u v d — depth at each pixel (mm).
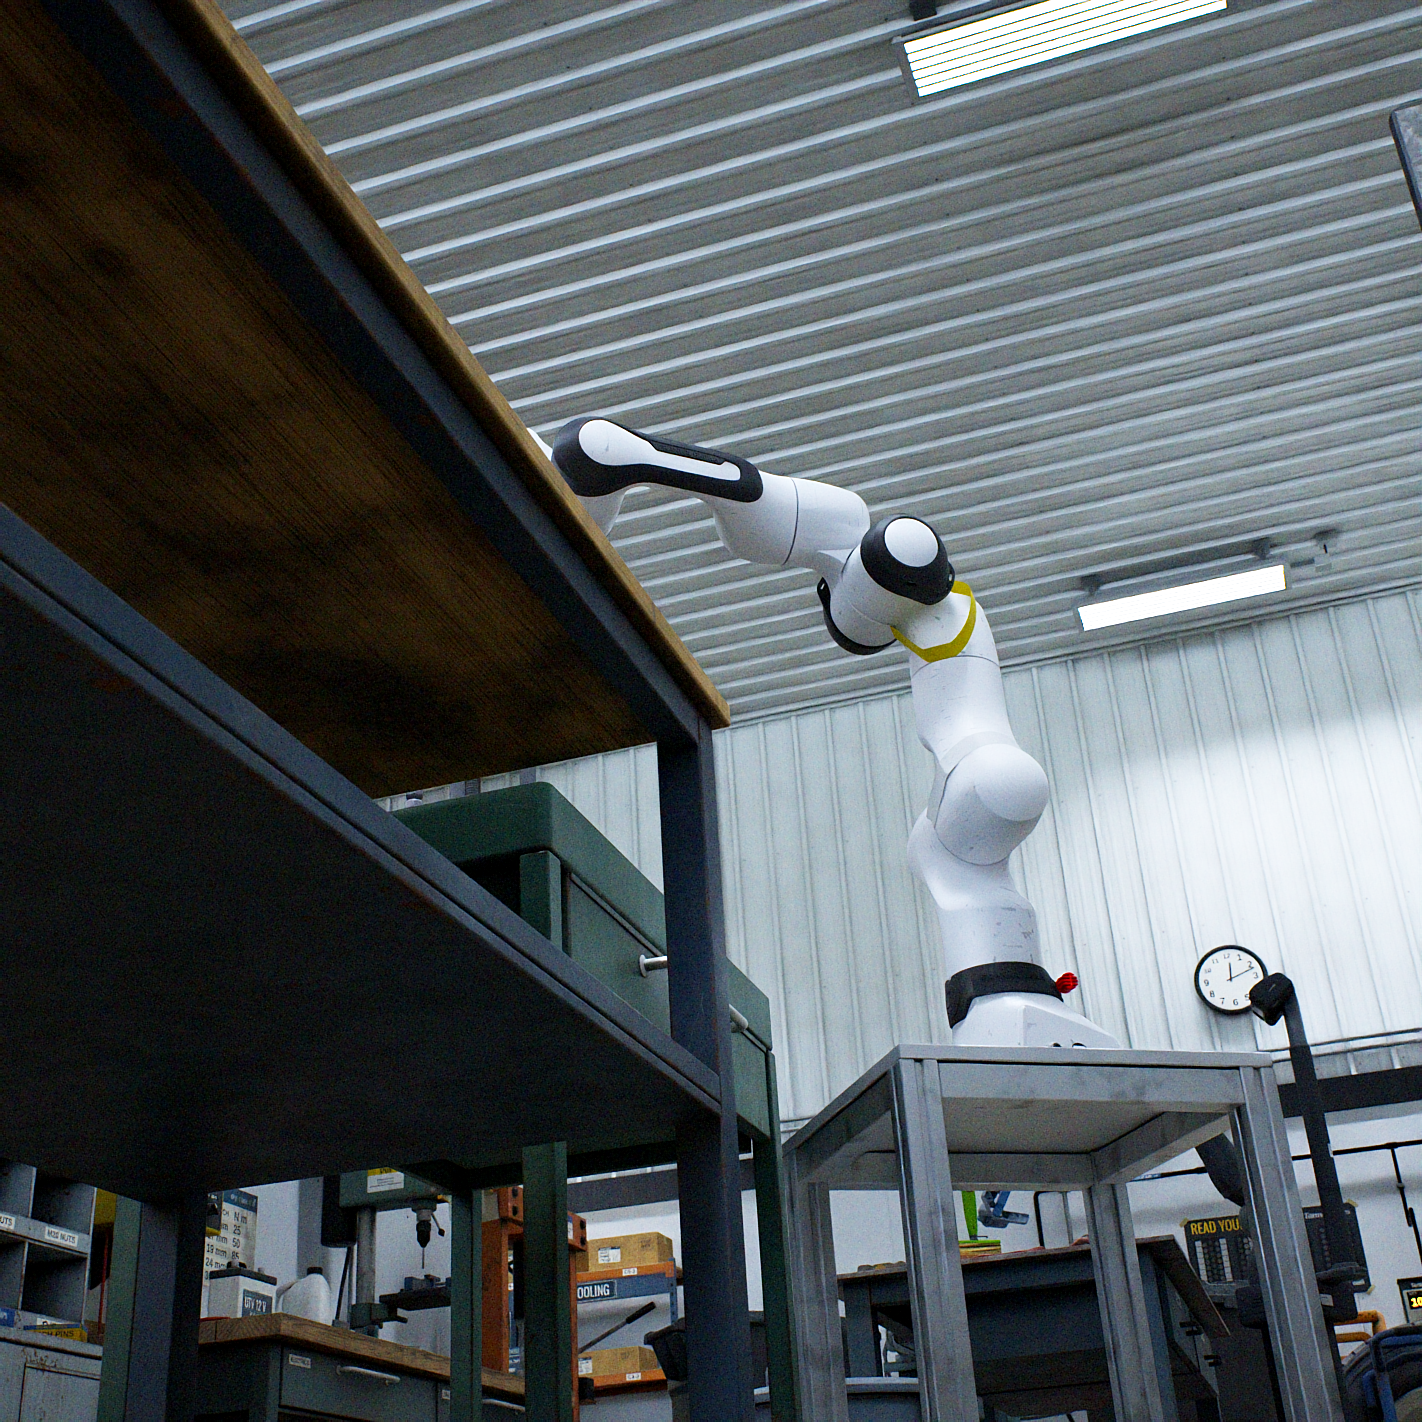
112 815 858
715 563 10370
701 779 1543
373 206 7694
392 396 1105
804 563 2276
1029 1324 4025
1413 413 9411
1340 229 8128
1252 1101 1862
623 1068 1273
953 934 2064
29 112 940
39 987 1060
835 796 11659
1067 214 7980
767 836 11695
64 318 1082
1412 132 3294
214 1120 1330
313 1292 5187
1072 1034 1995
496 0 6742
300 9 6726
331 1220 5800
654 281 8216
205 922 985
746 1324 1366
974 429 9366
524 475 1252
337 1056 1210
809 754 11867
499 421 1197
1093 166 7733
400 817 1722
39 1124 1312
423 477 1248
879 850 11419
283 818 872
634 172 7607
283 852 908
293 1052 1197
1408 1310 8788
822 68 7165
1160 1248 3905
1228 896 10578
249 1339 4268
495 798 1697
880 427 9288
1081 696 11427
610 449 2107
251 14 6771
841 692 11862
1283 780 10784
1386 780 10585
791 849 11625
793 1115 10868
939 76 6959
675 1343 6501
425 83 7115
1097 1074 1831
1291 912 10442
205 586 1355
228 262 1048
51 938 992
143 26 865
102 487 1236
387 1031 1170
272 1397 4235
